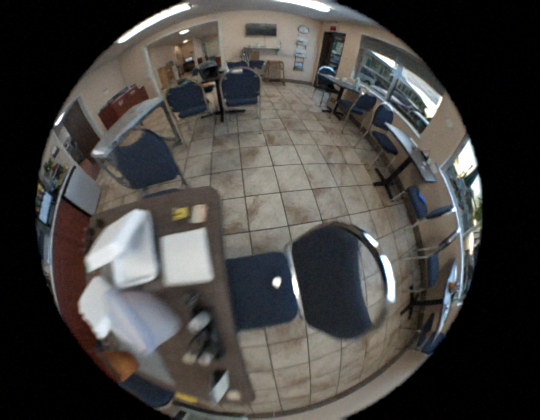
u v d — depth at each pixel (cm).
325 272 36.1
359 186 138.7
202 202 43.8
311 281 43.2
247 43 160.1
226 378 19.9
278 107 202.5
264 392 50.2
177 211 41.2
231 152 152.7
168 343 24.3
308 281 45.0
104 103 95.9
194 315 28.2
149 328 16.4
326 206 127.3
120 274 29.9
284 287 58.6
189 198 44.3
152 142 50.7
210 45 454.8
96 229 37.6
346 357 64.2
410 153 68.1
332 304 31.7
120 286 26.3
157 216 41.5
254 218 121.7
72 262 47.7
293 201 128.7
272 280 59.9
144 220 38.8
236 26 101.6
